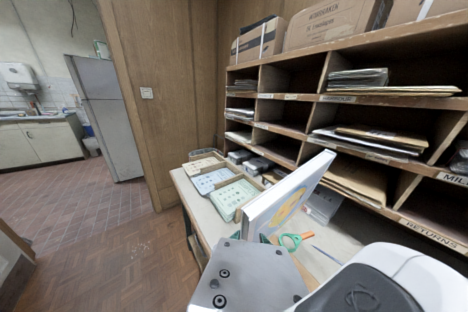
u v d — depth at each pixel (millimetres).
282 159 597
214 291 77
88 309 813
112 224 1342
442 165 288
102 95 1505
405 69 428
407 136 328
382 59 445
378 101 318
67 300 842
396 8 281
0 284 757
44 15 2017
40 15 1997
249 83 622
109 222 1360
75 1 2137
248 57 638
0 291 747
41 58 2131
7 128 1860
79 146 2374
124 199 1657
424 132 423
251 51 615
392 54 396
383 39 293
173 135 1302
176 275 991
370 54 406
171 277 978
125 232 1272
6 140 1889
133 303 847
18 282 846
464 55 349
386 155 305
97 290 893
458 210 352
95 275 965
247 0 877
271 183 682
